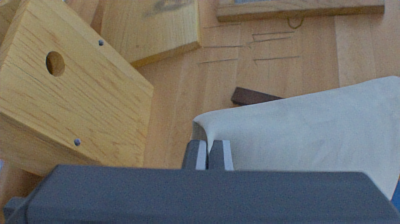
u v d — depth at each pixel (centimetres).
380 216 7.4
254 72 46.3
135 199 8.2
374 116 26.4
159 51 52.9
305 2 45.7
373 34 41.4
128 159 44.1
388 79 33.8
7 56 28.8
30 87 30.9
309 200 8.1
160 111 49.9
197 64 51.0
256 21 50.0
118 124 43.1
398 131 28.6
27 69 30.8
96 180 9.0
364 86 30.7
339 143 21.5
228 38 50.8
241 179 9.1
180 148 45.8
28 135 32.5
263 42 47.8
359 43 41.7
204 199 8.2
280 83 43.9
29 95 30.7
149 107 50.5
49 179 8.9
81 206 7.8
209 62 50.2
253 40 48.7
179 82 50.9
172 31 53.7
